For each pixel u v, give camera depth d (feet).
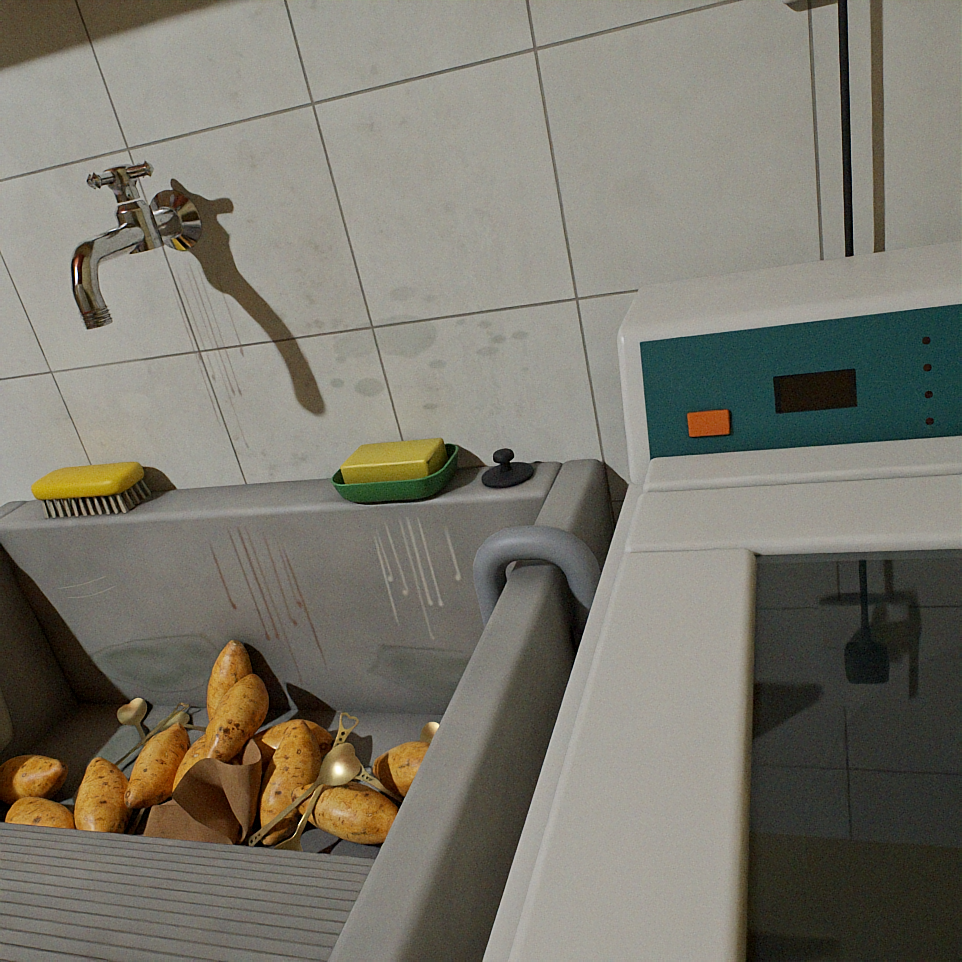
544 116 2.308
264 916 1.777
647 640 1.289
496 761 1.646
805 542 1.448
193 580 3.137
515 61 2.267
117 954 1.590
